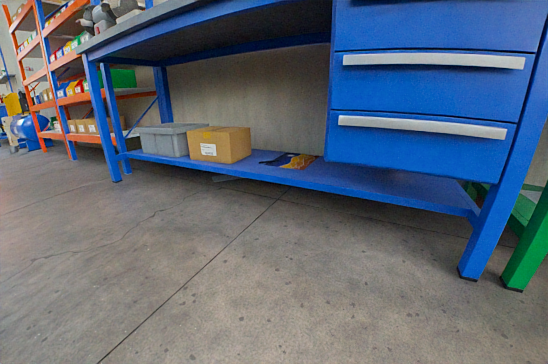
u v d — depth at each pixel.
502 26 0.353
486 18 0.362
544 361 0.342
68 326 0.444
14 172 1.692
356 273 0.622
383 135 0.546
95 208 1.020
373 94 0.523
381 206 1.015
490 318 0.448
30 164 1.945
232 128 1.165
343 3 0.476
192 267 0.653
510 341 0.389
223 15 0.638
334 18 0.511
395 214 0.941
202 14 0.665
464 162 0.478
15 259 0.642
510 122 0.430
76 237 0.785
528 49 0.345
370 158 0.583
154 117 1.849
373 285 0.577
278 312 0.509
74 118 2.667
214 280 0.605
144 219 0.922
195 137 1.107
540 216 0.440
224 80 1.392
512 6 0.333
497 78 0.391
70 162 1.932
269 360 0.405
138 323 0.471
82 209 1.009
